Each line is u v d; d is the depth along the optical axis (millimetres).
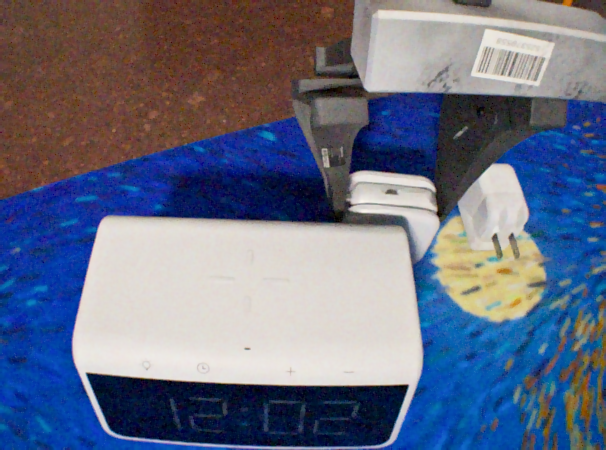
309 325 207
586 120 414
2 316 275
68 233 312
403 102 402
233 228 234
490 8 125
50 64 411
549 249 329
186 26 447
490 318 297
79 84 396
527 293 308
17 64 412
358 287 219
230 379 201
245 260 224
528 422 259
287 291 216
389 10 117
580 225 343
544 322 297
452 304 302
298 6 476
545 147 387
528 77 132
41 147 354
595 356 284
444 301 302
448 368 278
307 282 219
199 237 230
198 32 442
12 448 230
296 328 206
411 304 216
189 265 221
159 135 366
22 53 421
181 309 208
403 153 369
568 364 280
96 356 195
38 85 395
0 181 334
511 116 197
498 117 209
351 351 202
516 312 300
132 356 196
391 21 118
